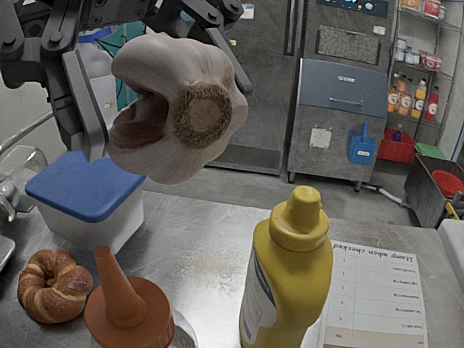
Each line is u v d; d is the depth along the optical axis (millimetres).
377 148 1761
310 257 181
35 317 242
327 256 188
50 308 247
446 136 1812
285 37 1573
